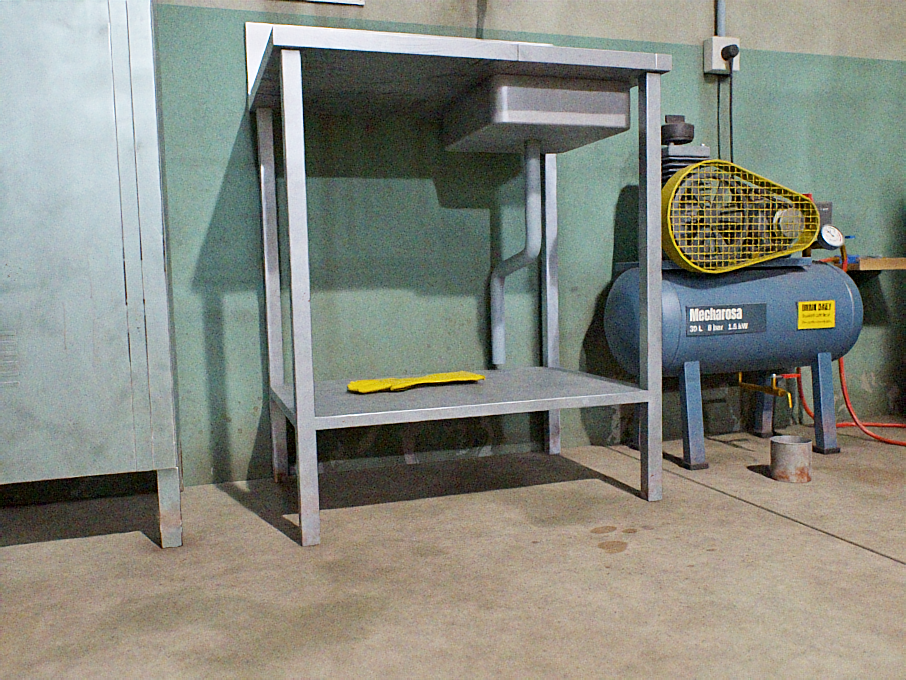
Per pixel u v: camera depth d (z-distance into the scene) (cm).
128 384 129.9
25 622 107.4
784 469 167.4
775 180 220.6
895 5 229.3
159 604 112.2
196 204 173.3
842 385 208.1
